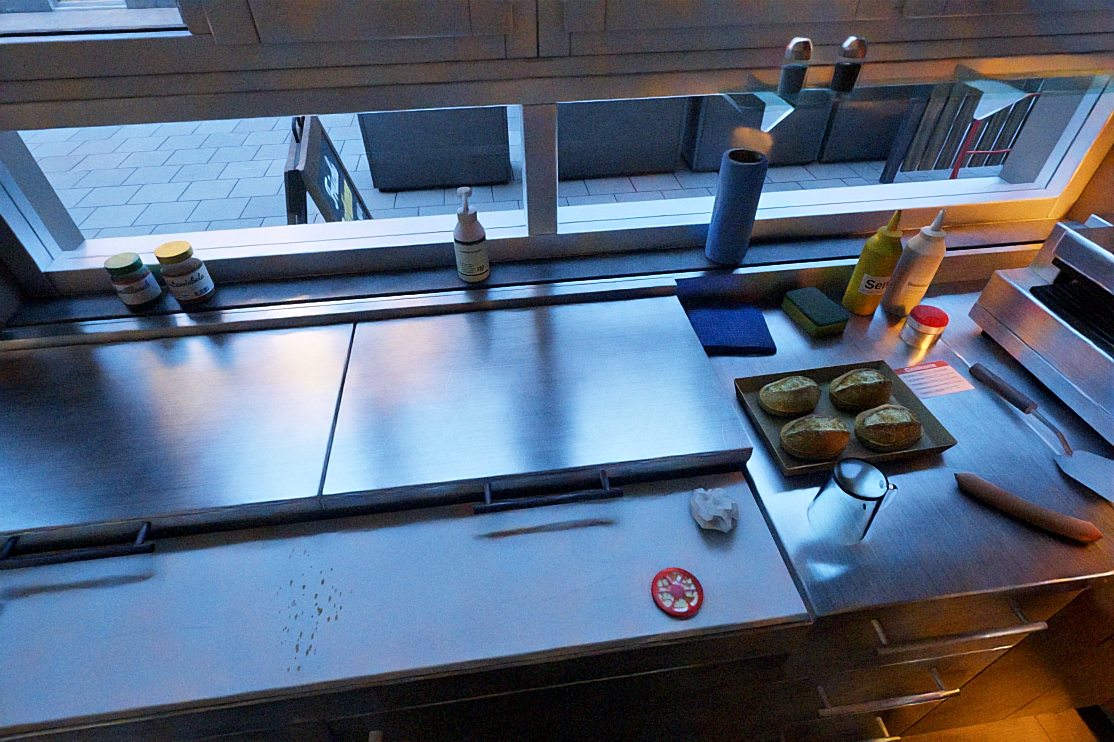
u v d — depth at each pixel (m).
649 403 0.869
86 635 0.663
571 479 0.796
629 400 0.874
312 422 0.846
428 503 0.796
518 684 0.691
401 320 1.030
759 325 1.072
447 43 0.871
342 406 0.870
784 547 0.742
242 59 0.849
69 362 0.951
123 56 0.827
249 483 0.764
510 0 0.819
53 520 0.724
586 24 0.860
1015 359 1.009
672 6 0.859
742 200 1.028
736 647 0.706
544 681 0.696
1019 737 1.360
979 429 0.887
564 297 1.061
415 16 0.824
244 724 0.661
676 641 0.672
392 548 0.743
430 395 0.886
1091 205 1.197
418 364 0.940
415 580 0.710
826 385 0.962
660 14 0.864
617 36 0.896
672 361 0.941
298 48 0.849
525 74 0.914
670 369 0.926
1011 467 0.832
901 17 0.933
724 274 1.102
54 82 0.837
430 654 0.644
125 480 0.769
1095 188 1.186
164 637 0.660
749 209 1.044
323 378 0.917
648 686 0.757
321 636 0.660
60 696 0.615
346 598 0.693
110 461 0.794
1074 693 1.196
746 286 1.127
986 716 1.229
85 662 0.640
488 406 0.867
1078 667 1.063
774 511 0.780
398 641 0.655
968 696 1.097
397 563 0.727
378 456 0.797
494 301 1.046
